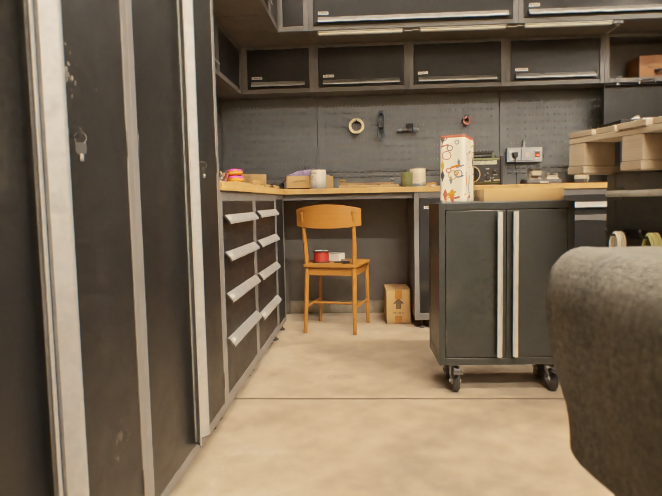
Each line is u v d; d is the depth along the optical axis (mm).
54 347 1028
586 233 3753
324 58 4071
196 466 1906
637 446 509
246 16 3429
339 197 3851
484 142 4247
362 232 4417
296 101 4298
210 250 2061
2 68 892
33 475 958
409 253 4273
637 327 503
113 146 1282
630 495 549
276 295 3524
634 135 1955
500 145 4242
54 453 1014
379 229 4407
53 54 1001
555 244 2493
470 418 2274
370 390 2633
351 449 2012
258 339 2929
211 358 2052
